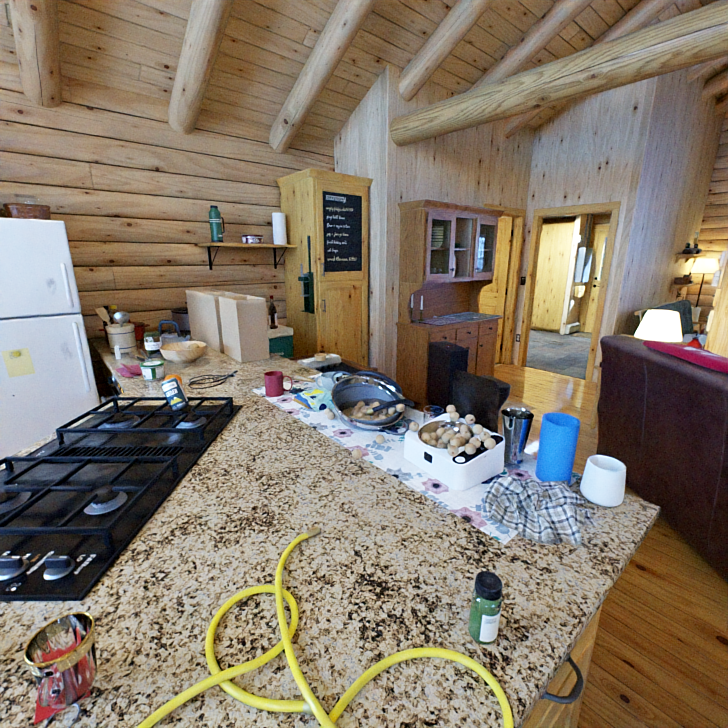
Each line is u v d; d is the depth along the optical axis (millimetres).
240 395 1676
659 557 1969
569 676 757
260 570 737
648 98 3894
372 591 691
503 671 558
